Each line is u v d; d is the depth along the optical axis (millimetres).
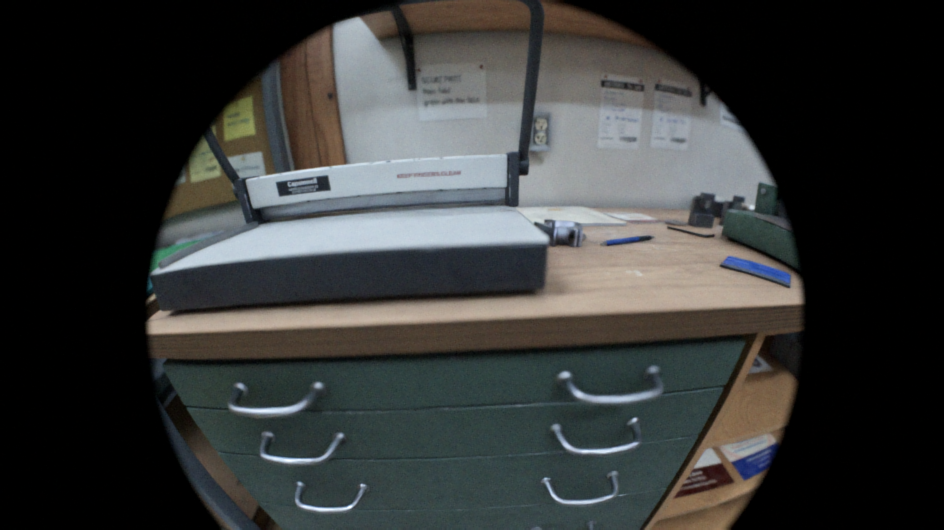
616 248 465
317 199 471
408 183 466
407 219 411
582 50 700
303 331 269
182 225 882
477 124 798
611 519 519
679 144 821
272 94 657
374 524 496
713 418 390
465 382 331
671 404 363
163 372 428
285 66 669
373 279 288
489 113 784
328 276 285
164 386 424
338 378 323
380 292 295
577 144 828
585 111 783
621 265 388
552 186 888
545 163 855
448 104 769
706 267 377
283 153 745
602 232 573
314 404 343
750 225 454
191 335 267
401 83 737
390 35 655
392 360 314
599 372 330
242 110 691
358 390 333
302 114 745
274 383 326
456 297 312
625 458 417
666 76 721
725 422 465
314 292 292
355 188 466
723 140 806
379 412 351
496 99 766
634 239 493
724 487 587
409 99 759
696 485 608
